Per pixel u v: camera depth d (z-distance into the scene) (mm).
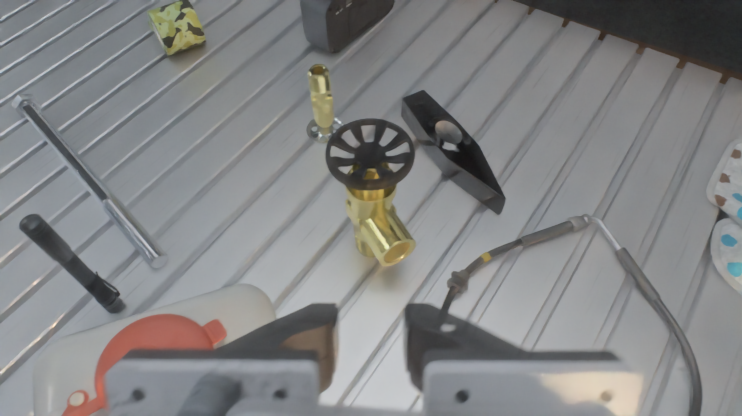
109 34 696
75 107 610
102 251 497
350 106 598
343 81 622
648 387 411
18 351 443
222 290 287
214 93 630
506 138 564
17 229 514
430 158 551
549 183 528
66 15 713
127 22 710
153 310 278
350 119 586
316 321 160
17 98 583
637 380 104
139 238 483
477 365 106
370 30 676
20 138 584
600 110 600
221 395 98
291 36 673
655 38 1340
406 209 515
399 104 612
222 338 257
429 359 109
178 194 533
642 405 404
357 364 428
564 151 551
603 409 105
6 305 468
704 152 545
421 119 544
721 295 454
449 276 472
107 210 504
